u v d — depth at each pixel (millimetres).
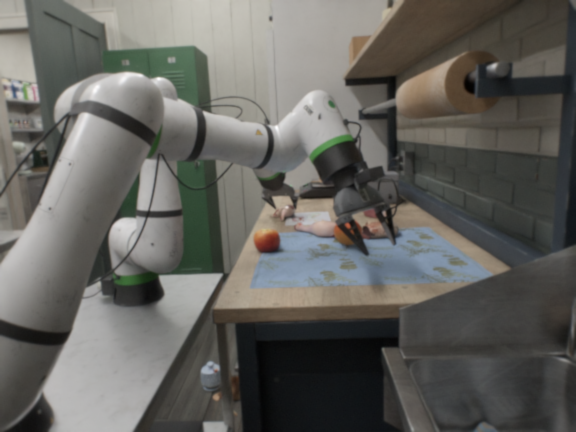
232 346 2568
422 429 541
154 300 1329
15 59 5477
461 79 848
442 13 1062
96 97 592
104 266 2944
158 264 1155
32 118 5775
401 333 738
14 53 5462
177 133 817
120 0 3087
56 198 569
